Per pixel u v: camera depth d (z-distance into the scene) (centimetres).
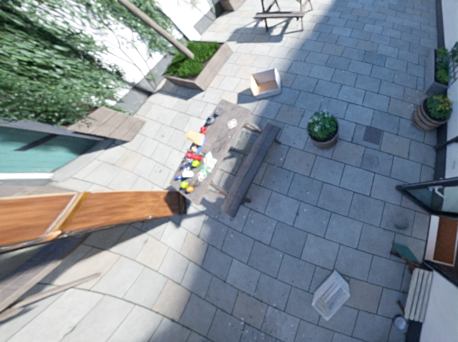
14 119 199.9
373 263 201.4
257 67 315.1
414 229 214.4
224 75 311.4
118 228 211.0
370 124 267.4
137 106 286.6
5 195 188.2
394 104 280.6
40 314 184.1
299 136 261.0
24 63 205.6
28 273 160.5
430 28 361.5
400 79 300.0
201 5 335.8
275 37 347.4
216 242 207.8
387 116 272.4
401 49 329.7
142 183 235.1
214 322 173.7
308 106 279.7
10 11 200.7
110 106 251.8
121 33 249.9
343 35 344.6
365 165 244.8
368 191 232.3
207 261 198.6
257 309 180.9
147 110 288.3
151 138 265.0
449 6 311.0
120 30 248.7
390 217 220.3
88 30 230.0
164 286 186.1
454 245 205.2
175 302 180.1
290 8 392.2
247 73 310.0
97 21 233.8
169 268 193.3
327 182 236.9
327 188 234.1
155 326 172.8
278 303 184.4
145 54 277.7
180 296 182.4
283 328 174.1
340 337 171.3
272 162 247.1
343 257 204.3
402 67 311.0
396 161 246.5
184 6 313.0
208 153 174.5
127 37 250.9
